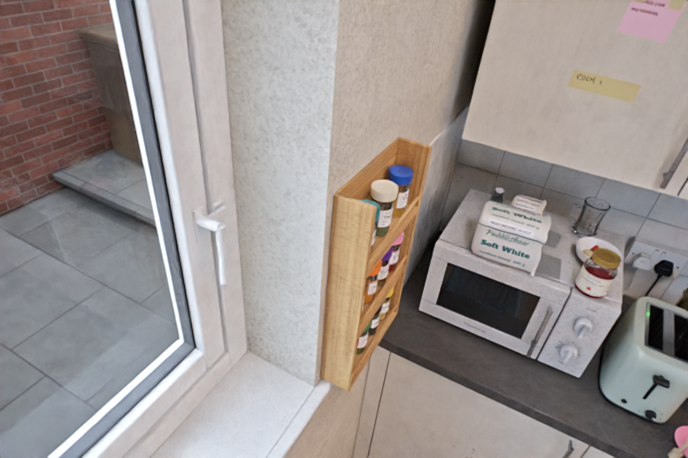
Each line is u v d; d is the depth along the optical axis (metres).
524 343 1.226
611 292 1.096
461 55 1.132
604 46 0.933
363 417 1.591
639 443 1.072
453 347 1.268
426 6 0.789
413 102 0.911
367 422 1.594
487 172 1.523
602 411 1.136
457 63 1.123
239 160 0.738
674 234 1.336
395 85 0.786
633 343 1.081
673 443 1.079
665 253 1.338
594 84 0.974
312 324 0.864
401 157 0.909
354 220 0.709
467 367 1.216
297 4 0.553
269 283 0.866
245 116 0.685
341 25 0.549
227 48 0.638
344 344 0.879
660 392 1.059
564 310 1.116
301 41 0.576
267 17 0.582
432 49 0.904
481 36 1.261
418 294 1.432
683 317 1.161
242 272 0.891
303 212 0.726
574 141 1.051
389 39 0.694
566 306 1.108
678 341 1.155
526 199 1.246
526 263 1.120
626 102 0.963
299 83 0.609
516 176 1.481
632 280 1.416
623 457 1.065
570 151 1.066
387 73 0.734
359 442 1.688
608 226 1.417
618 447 1.060
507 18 0.993
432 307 1.323
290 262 0.804
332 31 0.549
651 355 1.047
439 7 0.854
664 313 1.164
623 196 1.352
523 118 1.080
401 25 0.718
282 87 0.625
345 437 1.499
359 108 0.682
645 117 0.959
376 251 0.777
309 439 1.089
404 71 0.802
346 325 0.847
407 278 1.477
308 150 0.658
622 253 1.230
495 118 1.112
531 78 1.029
